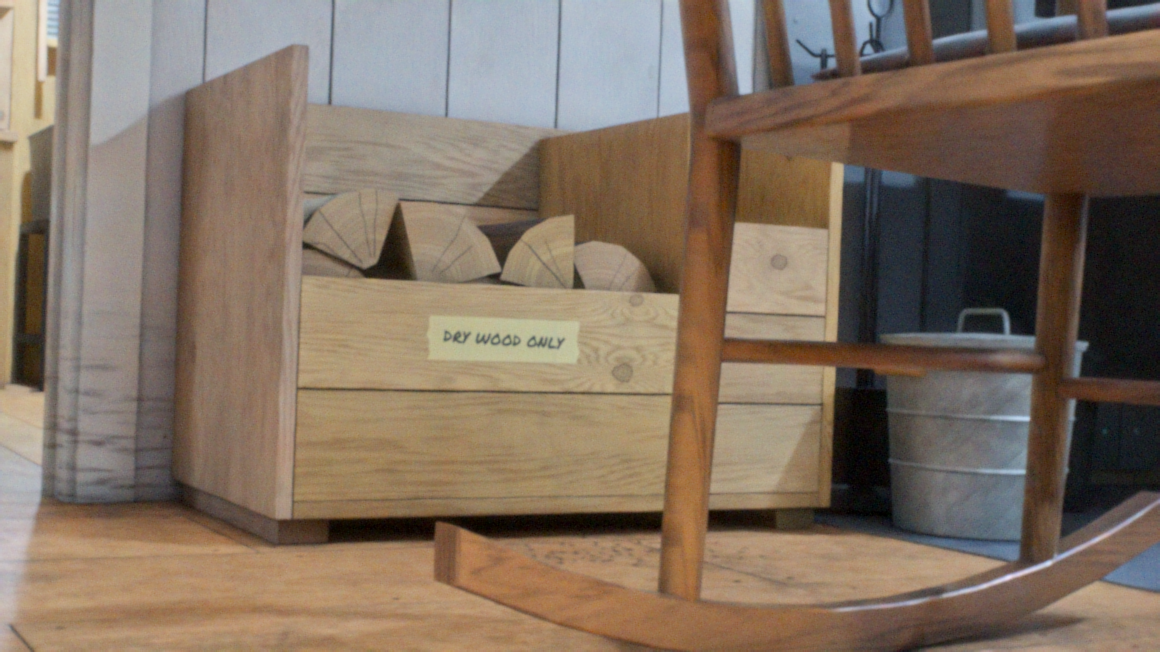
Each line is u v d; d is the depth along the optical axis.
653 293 2.040
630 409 1.926
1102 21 0.879
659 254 2.030
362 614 1.353
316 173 2.178
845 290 2.598
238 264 1.869
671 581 1.154
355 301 1.758
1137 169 1.190
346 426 1.756
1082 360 2.314
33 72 5.193
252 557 1.650
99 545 1.692
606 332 1.908
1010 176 1.275
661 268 2.025
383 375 1.775
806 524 2.078
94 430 2.055
